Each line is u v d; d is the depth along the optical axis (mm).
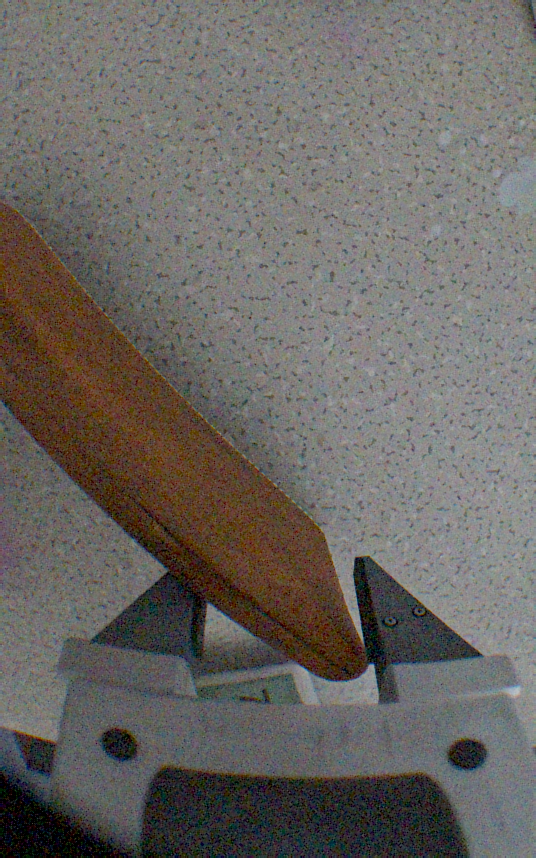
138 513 103
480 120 234
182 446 130
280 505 179
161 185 199
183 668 87
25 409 97
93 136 190
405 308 225
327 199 217
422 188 227
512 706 79
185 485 112
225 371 206
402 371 225
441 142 229
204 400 204
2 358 96
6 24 175
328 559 178
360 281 220
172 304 201
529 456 241
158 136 198
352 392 220
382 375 223
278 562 120
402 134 225
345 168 219
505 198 237
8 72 177
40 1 179
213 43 203
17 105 180
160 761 57
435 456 229
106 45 190
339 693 217
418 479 227
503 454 237
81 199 190
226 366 206
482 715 77
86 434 101
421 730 73
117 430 106
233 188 207
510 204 237
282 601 109
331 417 217
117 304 195
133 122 195
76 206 189
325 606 121
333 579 161
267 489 184
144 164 197
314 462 215
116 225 194
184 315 202
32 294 114
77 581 186
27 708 171
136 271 197
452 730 73
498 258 236
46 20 181
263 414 210
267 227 211
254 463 209
